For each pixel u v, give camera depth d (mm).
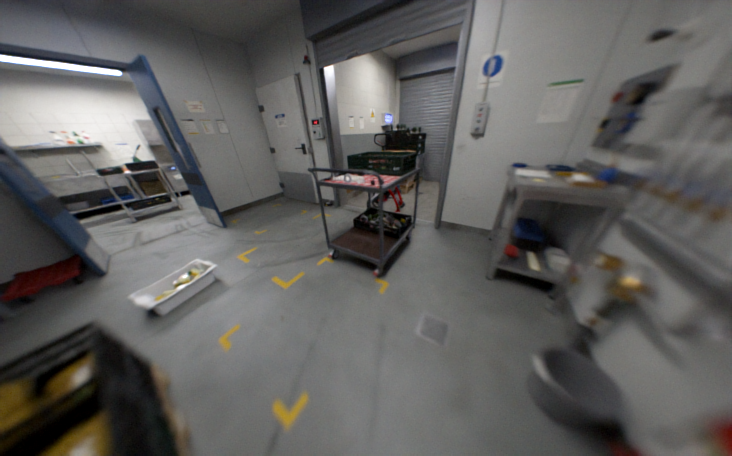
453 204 2283
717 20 710
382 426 817
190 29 2413
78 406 549
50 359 694
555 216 1708
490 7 1403
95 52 1871
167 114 2068
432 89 3933
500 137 1741
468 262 1819
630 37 1132
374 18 1798
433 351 1098
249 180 3561
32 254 1829
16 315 1468
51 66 3057
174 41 2321
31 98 3209
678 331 545
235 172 3319
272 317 1371
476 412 838
